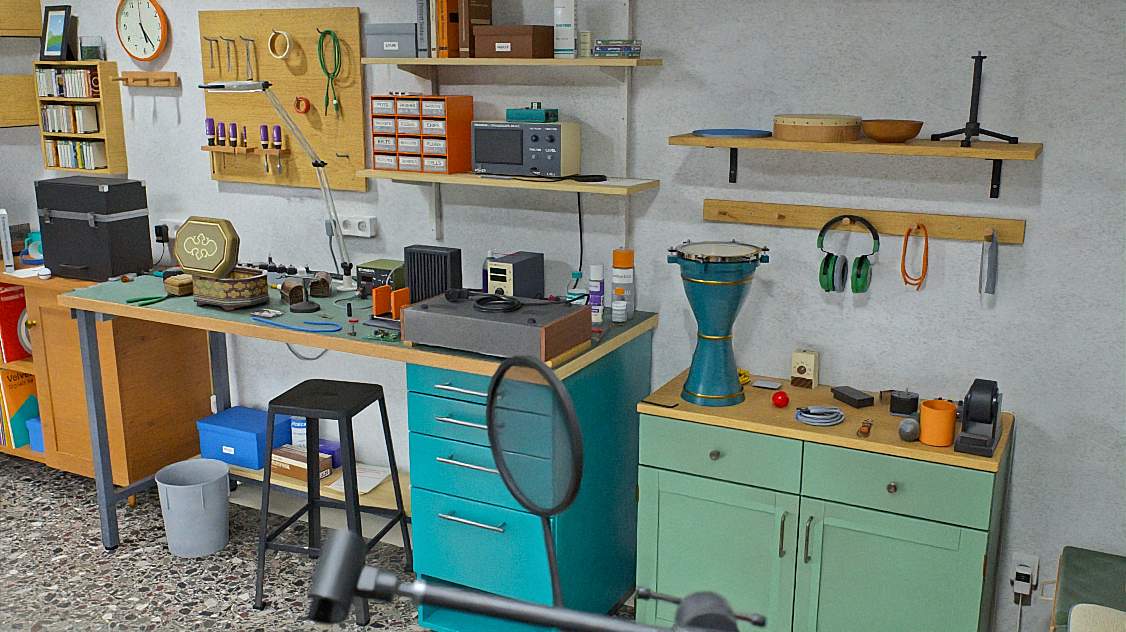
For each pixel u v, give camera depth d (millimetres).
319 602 744
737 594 2773
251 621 3131
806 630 2693
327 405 3066
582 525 2838
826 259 2774
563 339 2630
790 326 2970
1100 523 2697
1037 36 2526
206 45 3719
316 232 3706
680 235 3066
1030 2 2518
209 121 3731
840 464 2555
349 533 753
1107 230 2546
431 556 2890
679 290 3105
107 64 3944
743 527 2722
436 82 3339
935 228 2711
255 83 2876
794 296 2946
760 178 2919
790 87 2826
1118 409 2620
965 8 2586
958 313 2749
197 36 3769
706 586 2811
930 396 2829
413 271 3078
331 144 3554
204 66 3744
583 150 3153
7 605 3219
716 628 770
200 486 3459
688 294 2736
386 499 3487
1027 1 2520
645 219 3107
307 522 3793
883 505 2526
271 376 3960
